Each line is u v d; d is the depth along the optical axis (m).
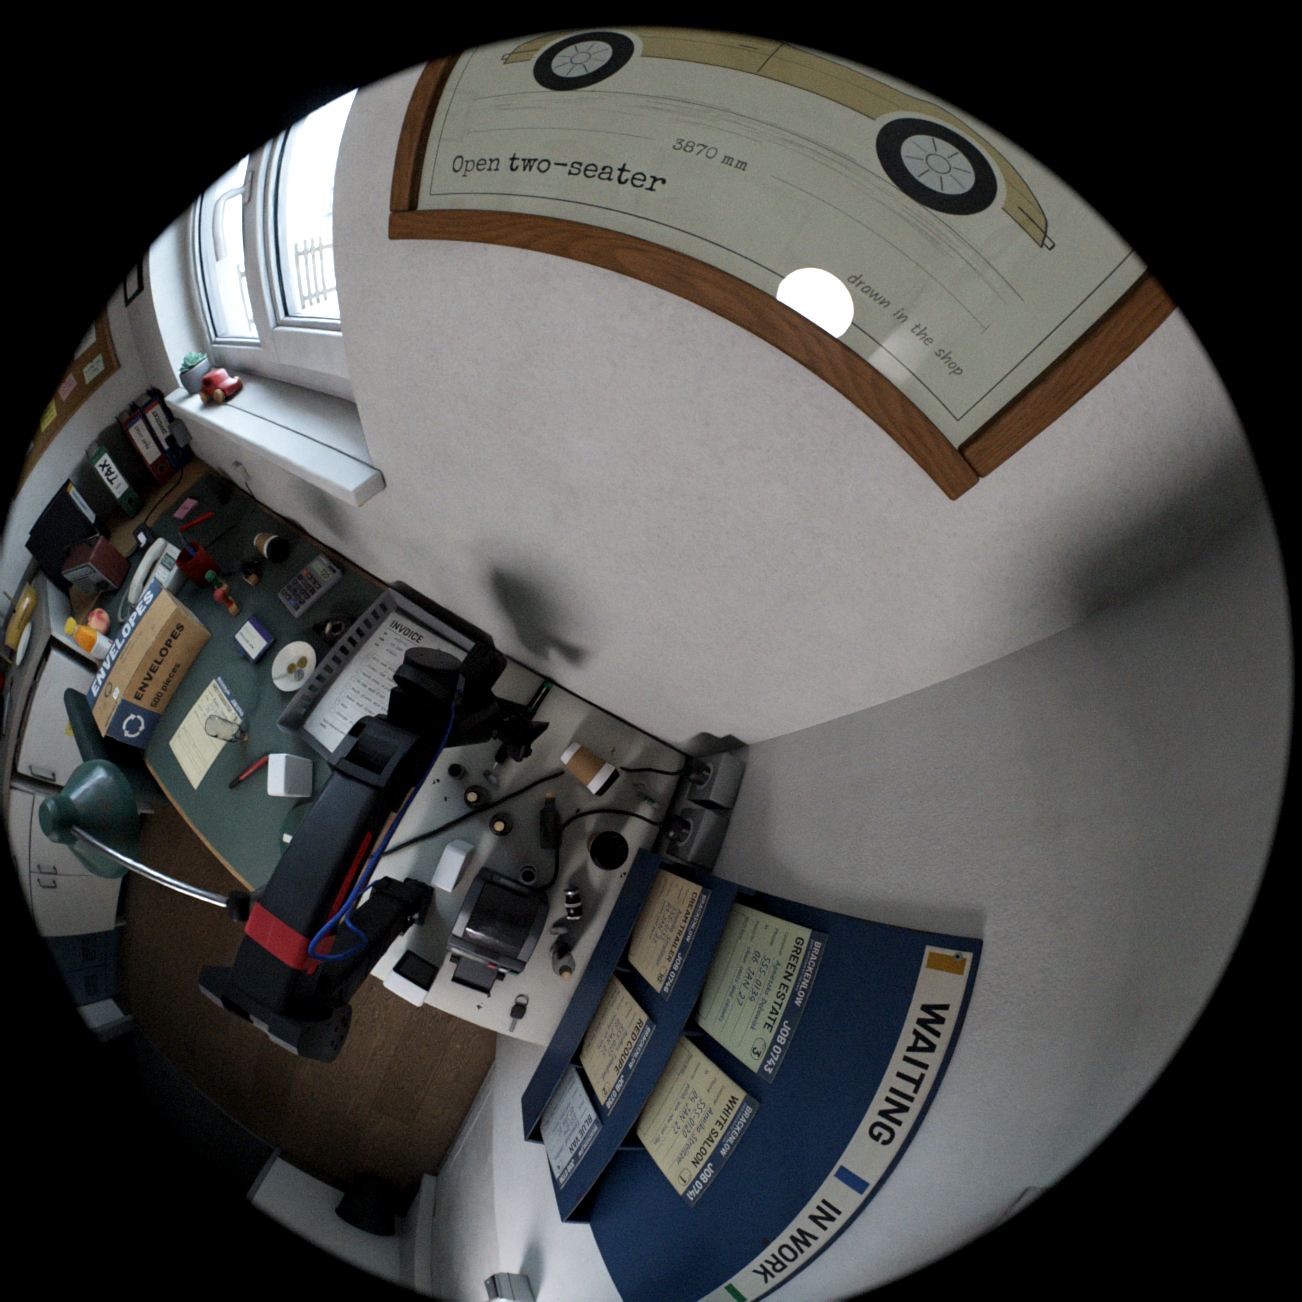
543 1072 0.313
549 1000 0.440
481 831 0.520
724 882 0.343
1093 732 0.104
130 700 0.212
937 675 0.251
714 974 0.283
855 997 0.162
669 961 0.326
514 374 0.180
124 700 0.196
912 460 0.136
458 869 0.415
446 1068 0.681
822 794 0.337
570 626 0.458
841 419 0.139
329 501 0.413
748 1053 0.189
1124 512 0.064
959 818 0.180
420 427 0.241
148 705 0.260
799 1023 0.181
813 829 0.320
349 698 0.495
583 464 0.234
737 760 0.515
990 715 0.191
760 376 0.138
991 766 0.173
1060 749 0.125
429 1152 0.421
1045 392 0.057
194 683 0.361
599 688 0.604
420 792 0.505
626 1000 0.330
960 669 0.232
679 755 0.703
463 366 0.179
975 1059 0.065
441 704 0.302
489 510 0.316
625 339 0.143
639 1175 0.132
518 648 0.603
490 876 0.455
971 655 0.214
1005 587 0.157
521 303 0.132
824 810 0.321
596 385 0.175
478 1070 0.721
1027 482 0.102
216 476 0.472
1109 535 0.081
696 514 0.237
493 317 0.142
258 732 0.410
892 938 0.170
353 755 0.221
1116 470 0.055
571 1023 0.356
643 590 0.337
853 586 0.227
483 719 0.365
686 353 0.141
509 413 0.210
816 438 0.155
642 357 0.151
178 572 0.353
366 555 0.536
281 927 0.112
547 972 0.461
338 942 0.199
